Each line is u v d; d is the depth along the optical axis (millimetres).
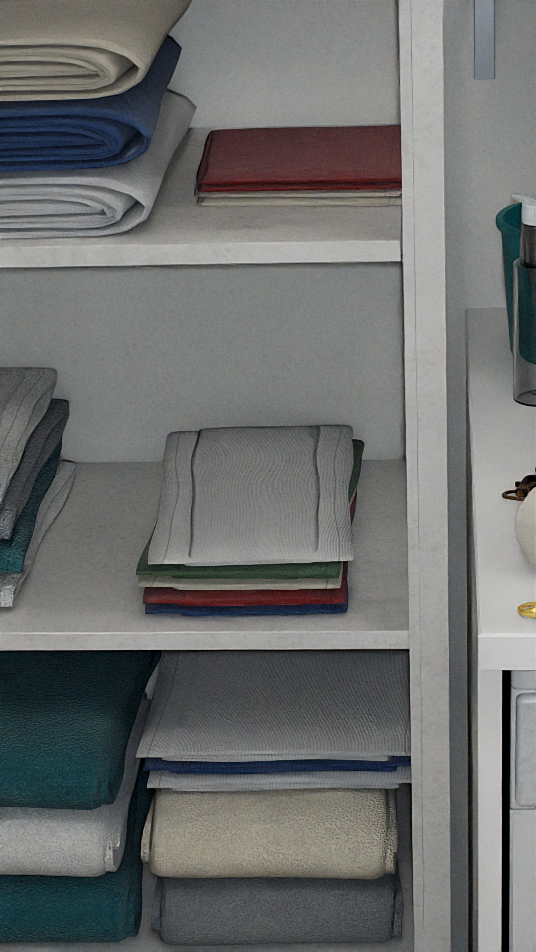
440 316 1904
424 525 1975
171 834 2143
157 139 2067
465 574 2429
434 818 2083
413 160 1856
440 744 2054
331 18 2218
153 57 1923
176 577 2034
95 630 2039
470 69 2227
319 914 2160
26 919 2178
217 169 2020
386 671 2297
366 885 2173
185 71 2247
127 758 2273
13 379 2270
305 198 1994
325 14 2217
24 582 2137
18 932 2182
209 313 2339
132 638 2036
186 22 2228
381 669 2302
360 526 2227
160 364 2363
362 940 2167
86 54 1867
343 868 2128
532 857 1792
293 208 1984
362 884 2174
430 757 2060
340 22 2218
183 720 2223
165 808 2168
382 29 2218
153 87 2019
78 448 2404
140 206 1945
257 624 2038
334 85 2242
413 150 1853
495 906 1776
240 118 2261
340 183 1989
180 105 2193
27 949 2206
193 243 1899
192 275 2325
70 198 1912
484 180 2268
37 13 1963
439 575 1992
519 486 1872
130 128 1918
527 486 1871
